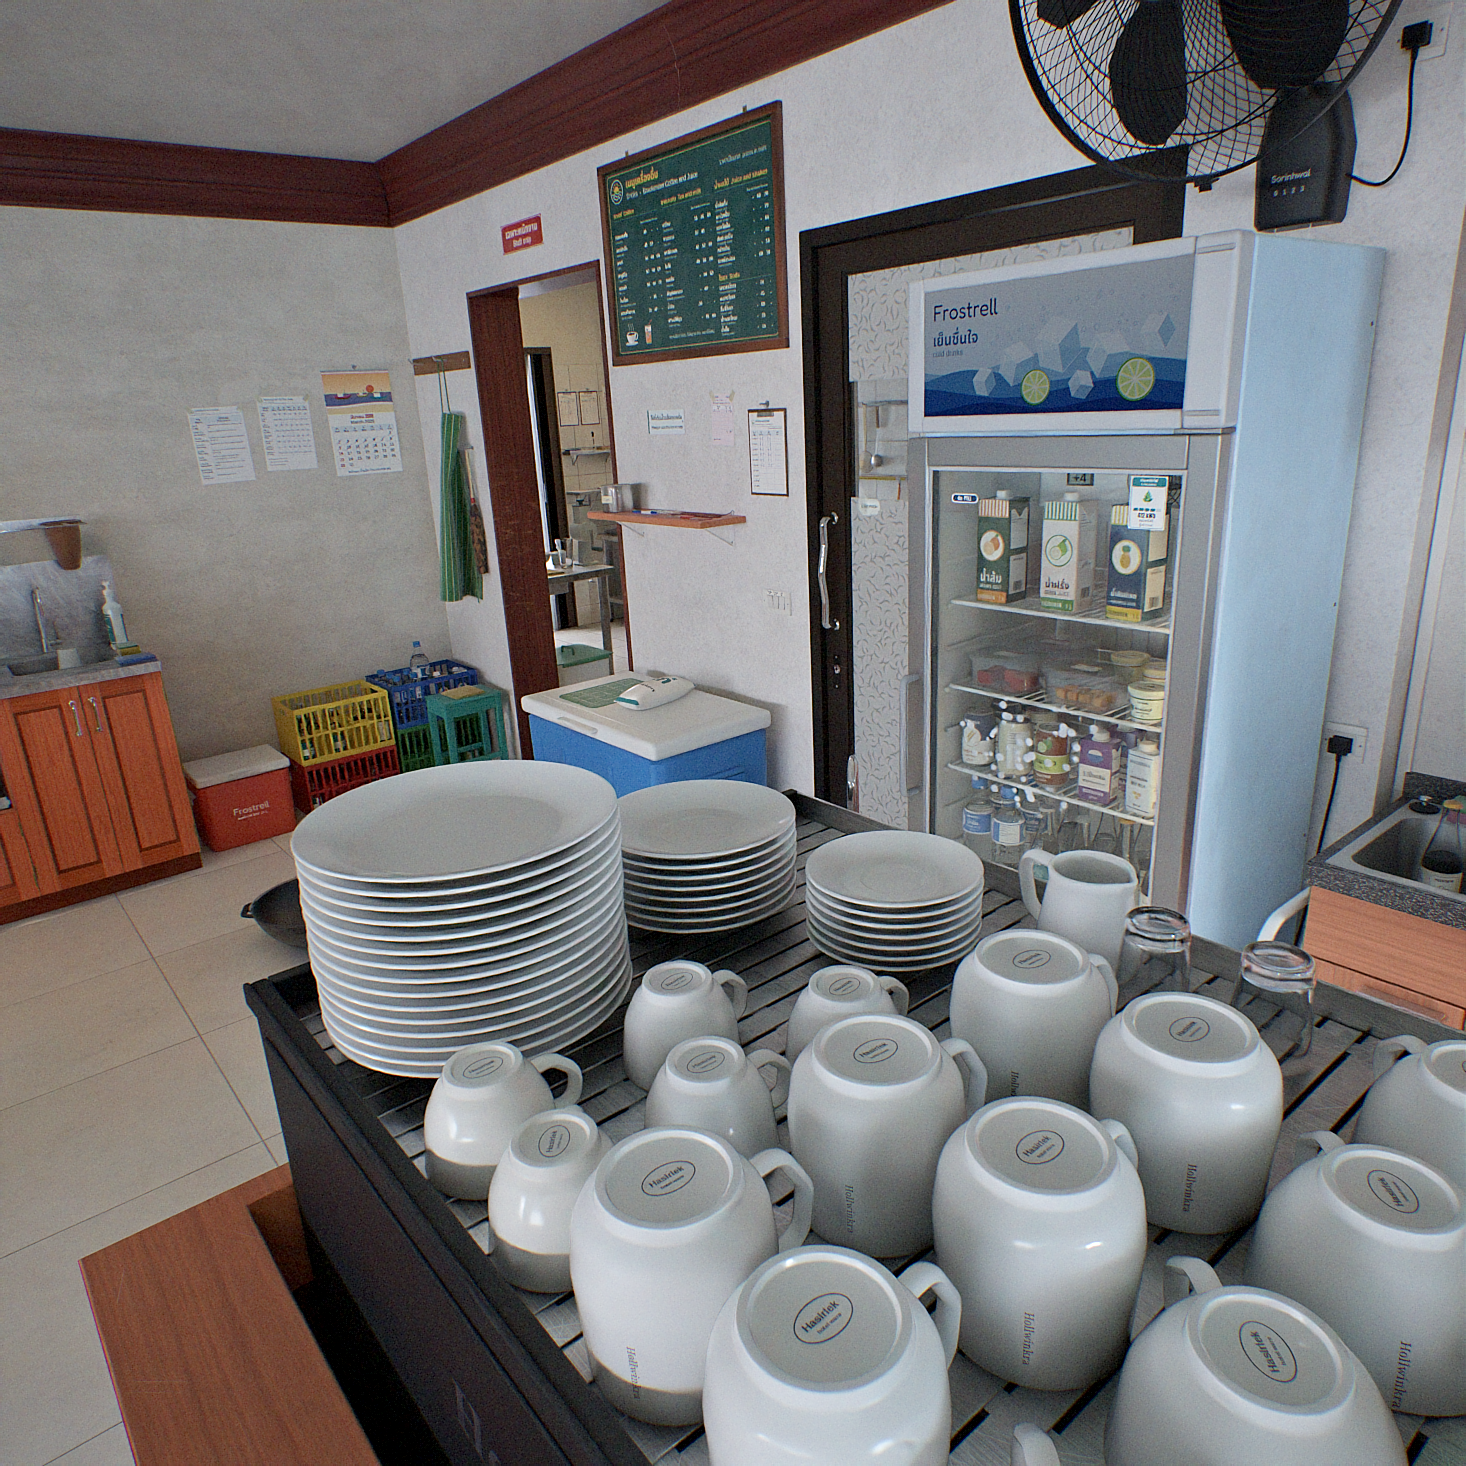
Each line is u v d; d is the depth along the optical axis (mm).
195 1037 2932
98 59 2957
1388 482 1803
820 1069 464
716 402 3124
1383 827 1840
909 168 2406
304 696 4678
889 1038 484
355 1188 562
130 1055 2864
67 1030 3001
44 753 3597
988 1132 420
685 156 2967
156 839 3885
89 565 4043
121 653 3844
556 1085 596
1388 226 1716
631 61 3006
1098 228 2116
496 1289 431
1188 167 1934
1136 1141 465
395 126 3801
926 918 678
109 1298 649
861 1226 459
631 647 3814
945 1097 455
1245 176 1864
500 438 4334
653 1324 374
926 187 2382
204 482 4239
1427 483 1777
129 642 3925
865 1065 466
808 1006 577
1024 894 720
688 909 714
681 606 3512
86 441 3955
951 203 2336
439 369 4446
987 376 1759
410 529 4827
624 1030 600
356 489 4632
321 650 4683
